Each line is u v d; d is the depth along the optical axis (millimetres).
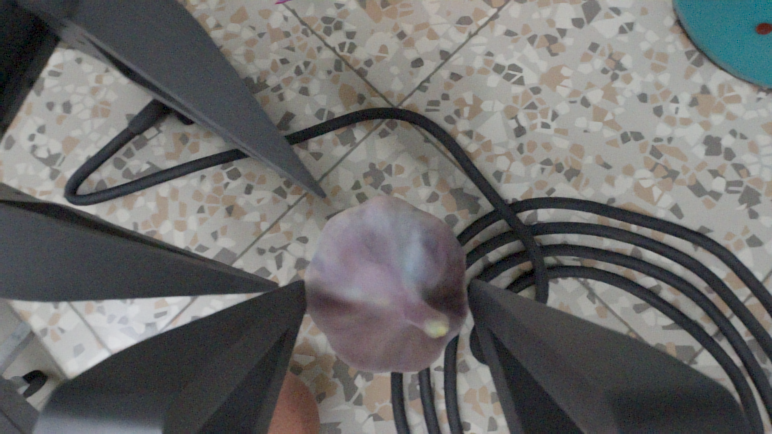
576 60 262
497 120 258
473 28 268
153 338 93
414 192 253
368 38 269
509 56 264
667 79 258
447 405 228
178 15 113
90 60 273
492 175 253
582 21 266
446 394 229
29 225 105
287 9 274
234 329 99
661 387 71
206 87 120
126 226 255
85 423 68
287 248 250
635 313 237
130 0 107
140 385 73
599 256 237
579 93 259
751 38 222
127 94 269
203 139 262
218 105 122
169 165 260
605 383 73
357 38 269
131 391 72
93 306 249
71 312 248
